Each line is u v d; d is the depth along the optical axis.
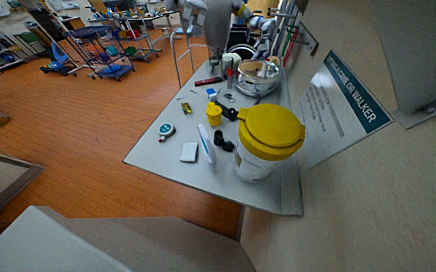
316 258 0.160
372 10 0.061
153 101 1.822
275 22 0.638
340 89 0.186
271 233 0.324
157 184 1.068
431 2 0.052
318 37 0.295
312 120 0.251
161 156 0.365
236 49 1.656
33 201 0.977
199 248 0.389
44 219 0.202
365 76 0.148
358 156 0.137
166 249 0.296
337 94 0.191
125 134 1.435
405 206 0.088
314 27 0.329
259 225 0.443
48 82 2.380
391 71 0.078
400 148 0.100
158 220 0.558
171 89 2.010
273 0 1.654
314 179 0.206
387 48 0.070
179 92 0.573
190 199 0.990
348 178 0.143
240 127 0.193
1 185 0.929
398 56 0.071
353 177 0.137
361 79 0.153
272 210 0.272
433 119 0.083
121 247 0.228
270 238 0.322
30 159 1.240
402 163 0.096
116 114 1.665
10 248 0.175
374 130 0.124
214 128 0.429
